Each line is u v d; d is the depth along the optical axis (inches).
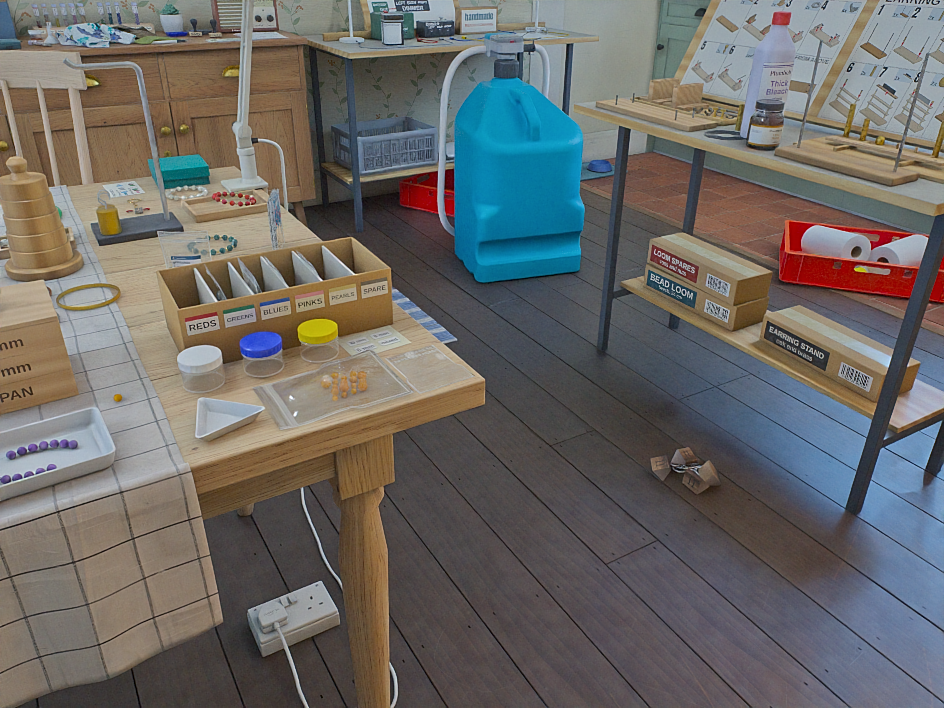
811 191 149.67
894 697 52.35
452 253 124.13
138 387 30.38
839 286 112.05
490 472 73.56
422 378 31.29
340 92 139.83
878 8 68.18
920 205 51.93
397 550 64.15
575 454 76.19
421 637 56.27
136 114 108.83
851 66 68.93
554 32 138.20
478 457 75.65
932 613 58.87
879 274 109.57
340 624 57.27
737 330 81.86
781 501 70.21
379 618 38.72
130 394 29.92
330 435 28.42
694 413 82.99
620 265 120.19
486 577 61.54
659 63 172.46
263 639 54.13
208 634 56.41
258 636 54.44
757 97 64.67
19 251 39.08
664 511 68.77
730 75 78.86
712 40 81.63
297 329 33.23
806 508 69.39
